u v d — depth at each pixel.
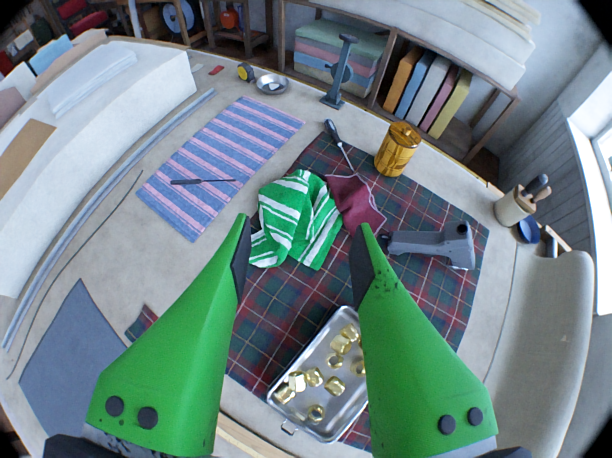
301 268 0.548
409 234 0.513
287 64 2.328
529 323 0.497
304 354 0.440
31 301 0.439
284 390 0.414
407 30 1.209
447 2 0.905
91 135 0.511
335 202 0.582
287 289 0.527
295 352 0.474
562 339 0.378
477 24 0.908
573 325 0.370
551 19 0.747
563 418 0.257
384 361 0.055
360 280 0.082
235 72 0.846
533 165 1.328
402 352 0.050
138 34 2.254
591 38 0.594
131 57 0.578
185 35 2.188
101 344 0.435
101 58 0.561
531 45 0.781
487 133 1.388
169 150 0.668
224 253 0.071
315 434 0.376
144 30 2.361
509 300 0.536
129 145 0.662
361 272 0.082
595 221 0.610
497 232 0.623
